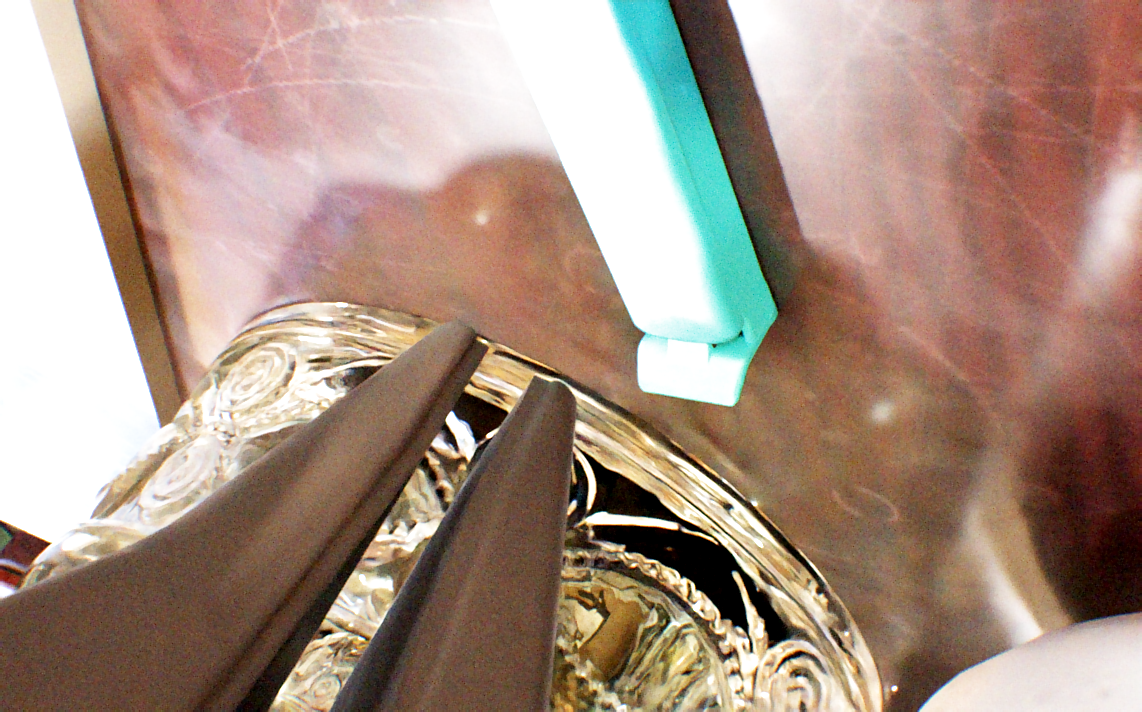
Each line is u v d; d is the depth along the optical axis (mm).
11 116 198
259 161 186
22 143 203
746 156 136
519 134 152
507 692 55
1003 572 169
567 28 121
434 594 59
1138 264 121
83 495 336
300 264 202
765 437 173
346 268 196
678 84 129
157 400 261
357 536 59
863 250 138
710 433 179
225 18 164
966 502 162
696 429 181
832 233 139
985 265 131
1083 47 108
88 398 277
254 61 168
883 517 174
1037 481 152
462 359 74
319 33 157
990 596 175
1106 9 104
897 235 134
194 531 53
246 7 160
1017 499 156
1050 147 117
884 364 150
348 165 175
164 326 247
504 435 70
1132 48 106
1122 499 147
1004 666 134
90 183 204
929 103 120
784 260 146
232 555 53
